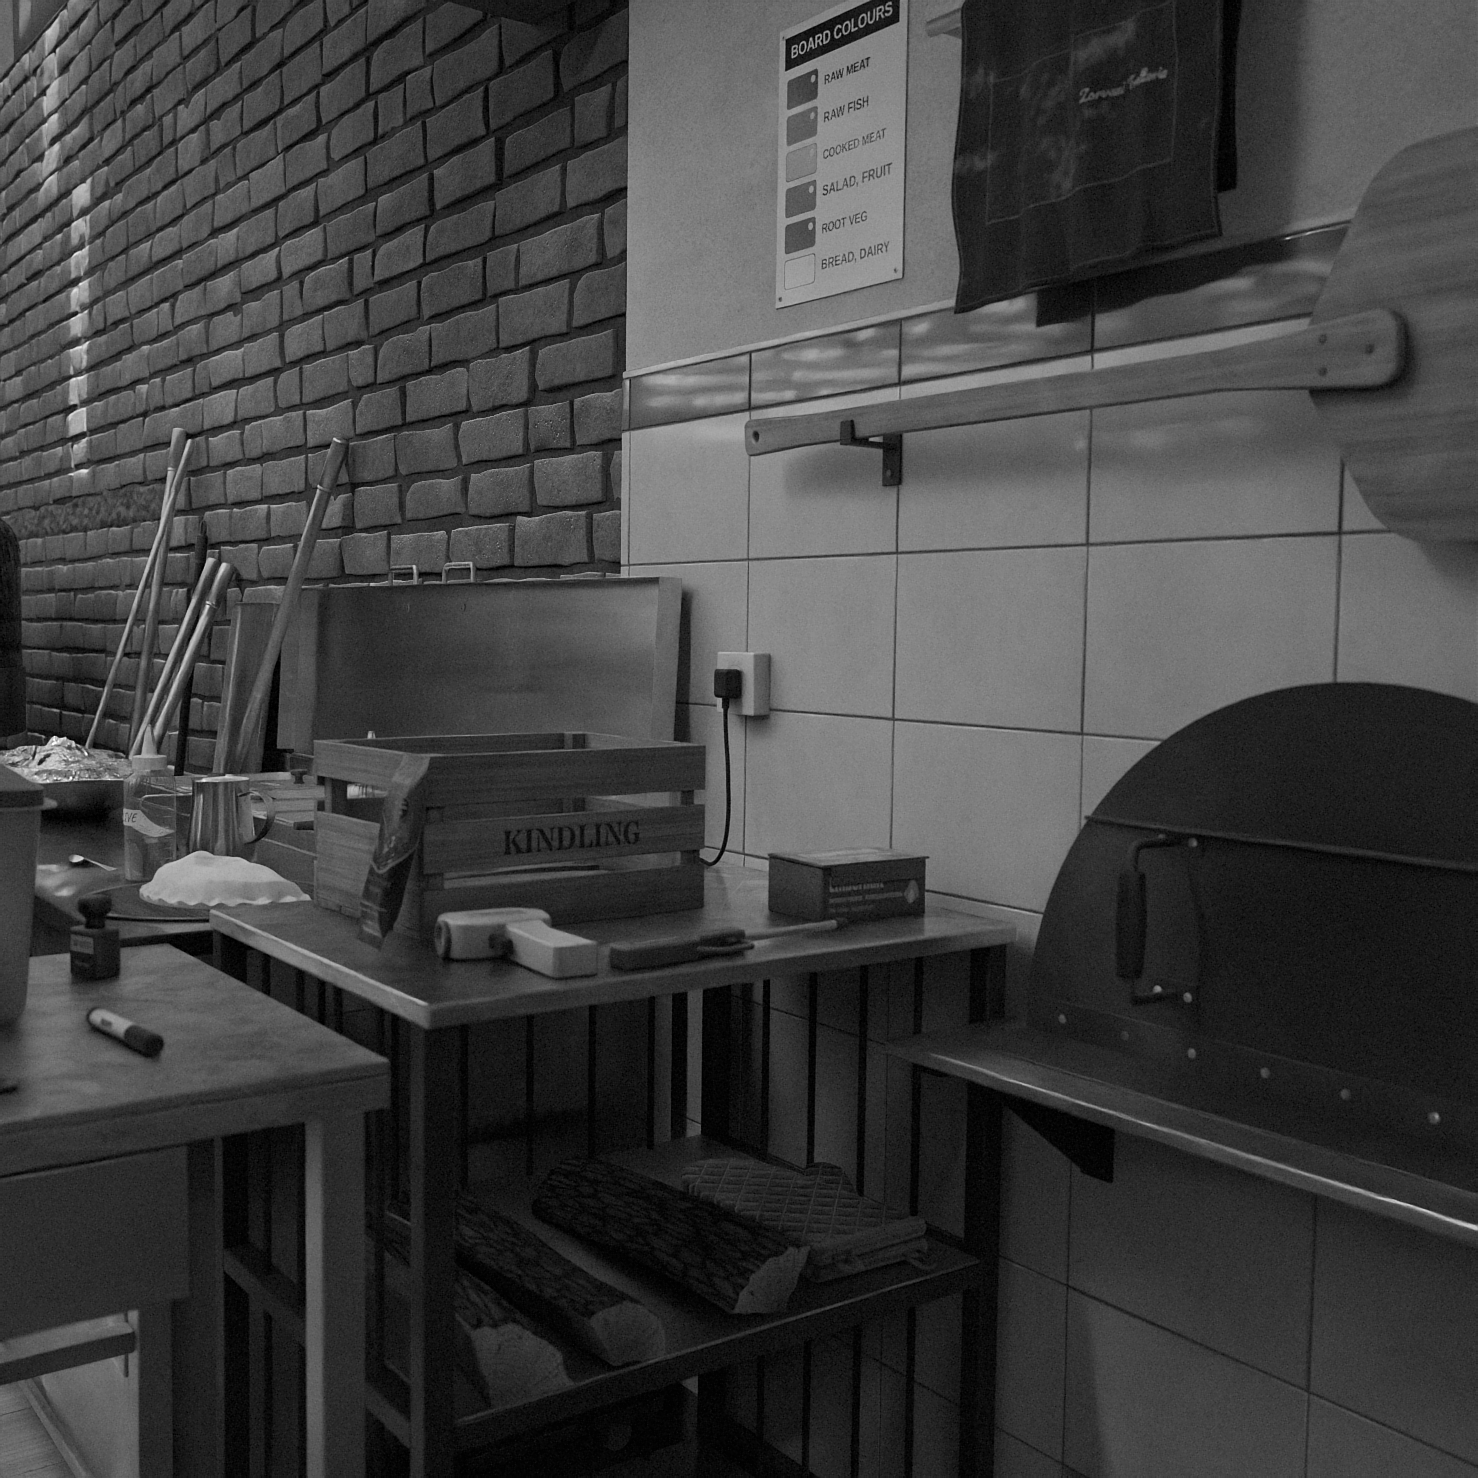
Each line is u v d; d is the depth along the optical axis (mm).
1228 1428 1611
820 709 2095
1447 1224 1182
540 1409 1480
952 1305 1927
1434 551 1409
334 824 1810
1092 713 1726
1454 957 1338
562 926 1745
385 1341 1587
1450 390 1327
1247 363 1463
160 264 4280
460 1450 1433
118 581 4653
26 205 5376
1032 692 1795
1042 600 1780
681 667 2349
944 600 1904
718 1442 2270
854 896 1800
